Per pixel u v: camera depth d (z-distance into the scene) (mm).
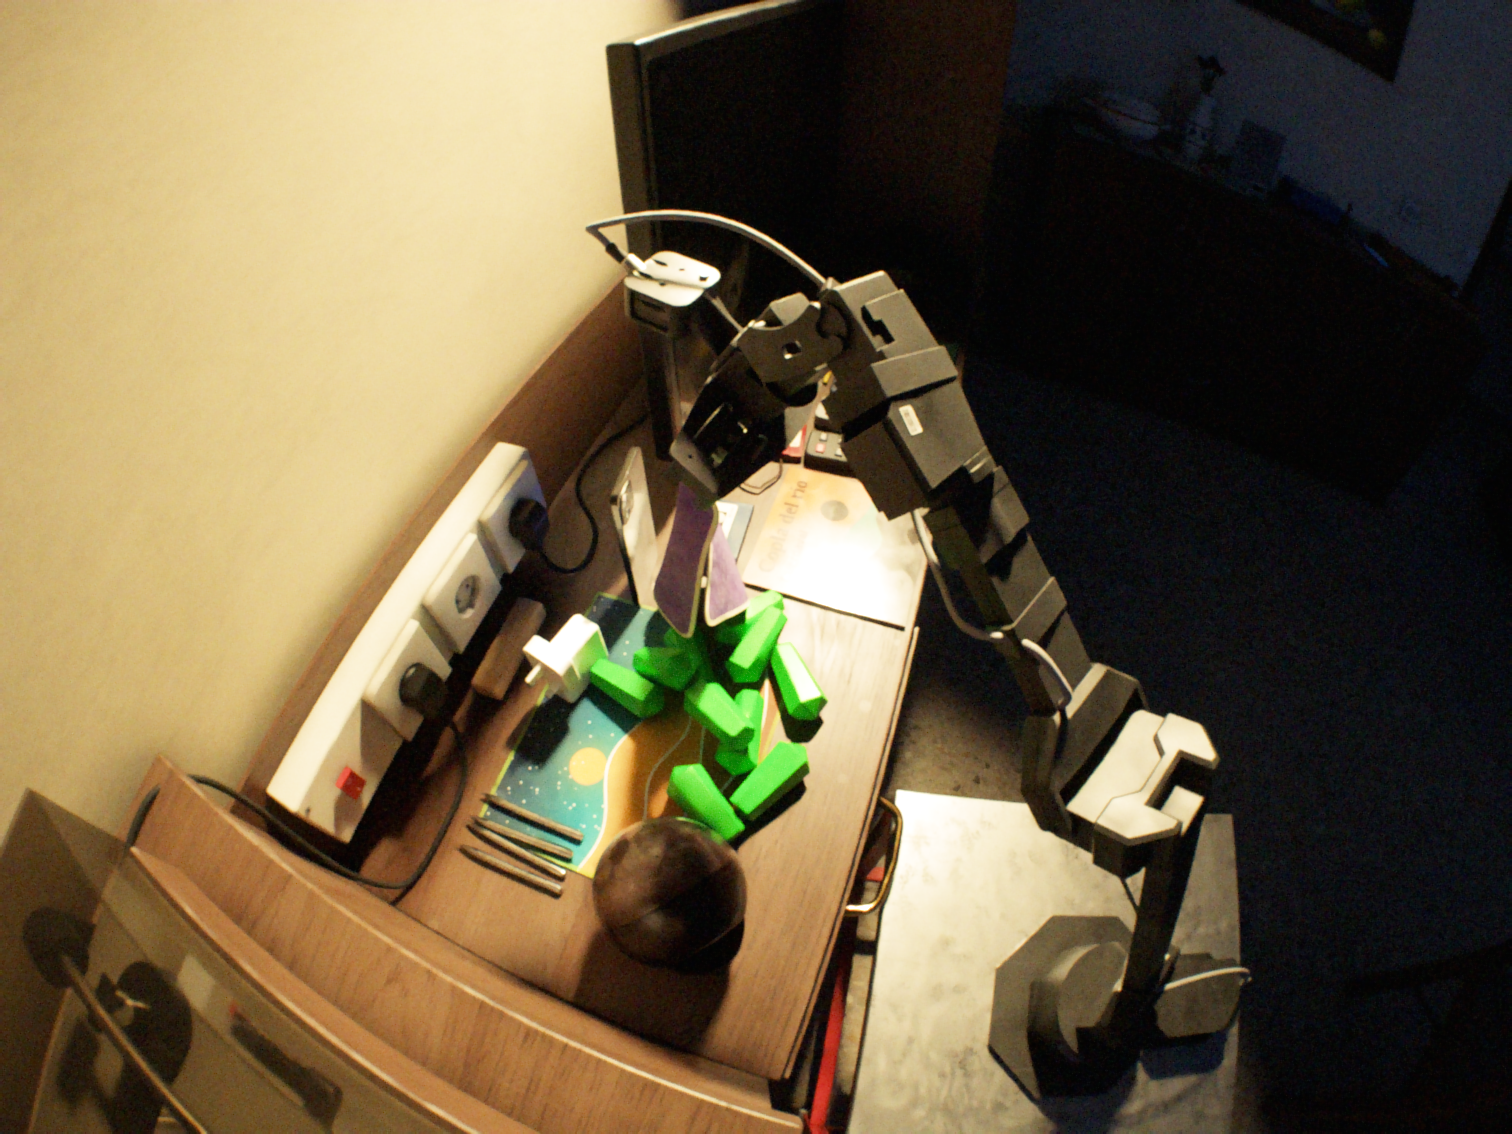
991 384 2080
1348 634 1455
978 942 598
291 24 255
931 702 1406
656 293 358
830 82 862
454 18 383
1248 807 1194
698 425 385
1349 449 1712
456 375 577
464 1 381
